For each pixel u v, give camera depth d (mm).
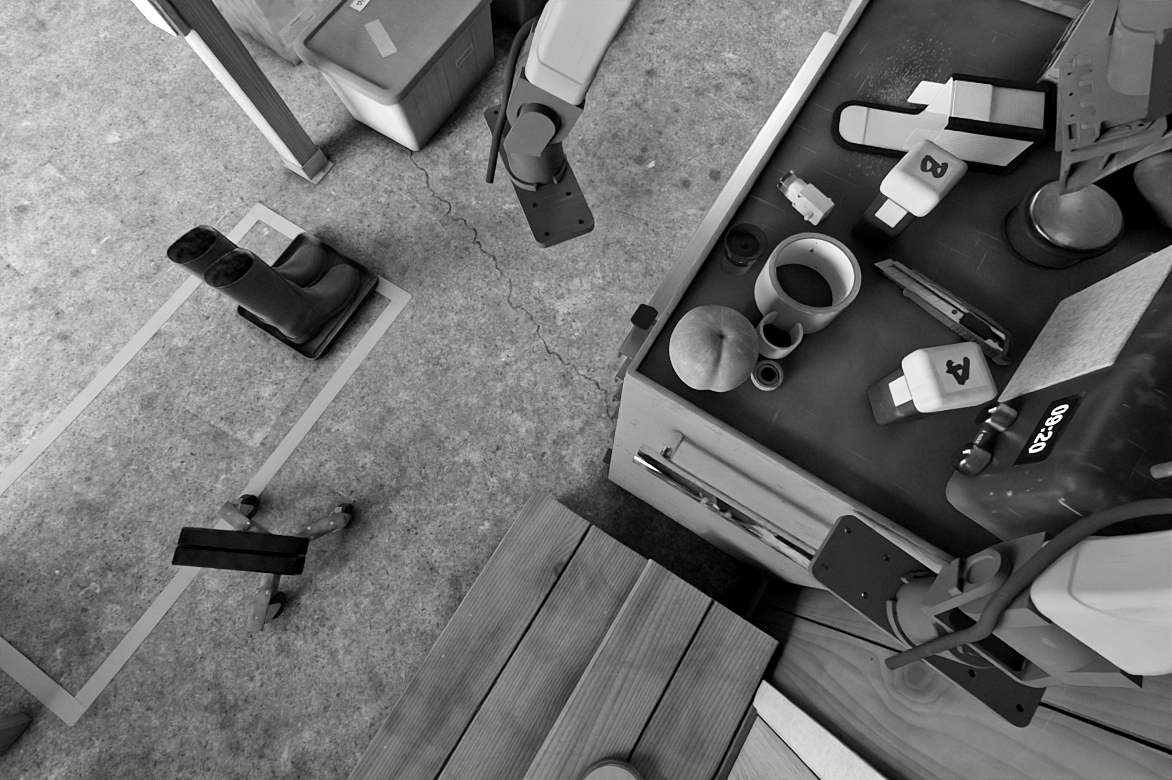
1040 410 425
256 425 1554
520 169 570
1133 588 288
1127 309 414
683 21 1924
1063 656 339
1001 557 362
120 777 1319
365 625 1393
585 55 427
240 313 1630
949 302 546
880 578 470
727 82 1842
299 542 1223
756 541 925
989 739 513
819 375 534
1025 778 464
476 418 1538
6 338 1658
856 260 515
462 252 1690
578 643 1199
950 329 543
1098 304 454
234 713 1347
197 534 1234
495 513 1462
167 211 1770
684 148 1772
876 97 626
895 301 554
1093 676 331
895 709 650
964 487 452
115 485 1519
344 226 1732
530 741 1148
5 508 1512
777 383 527
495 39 1930
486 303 1638
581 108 471
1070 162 419
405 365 1590
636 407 619
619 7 386
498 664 1192
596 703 1003
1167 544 289
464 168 1779
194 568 1447
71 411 1584
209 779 1310
